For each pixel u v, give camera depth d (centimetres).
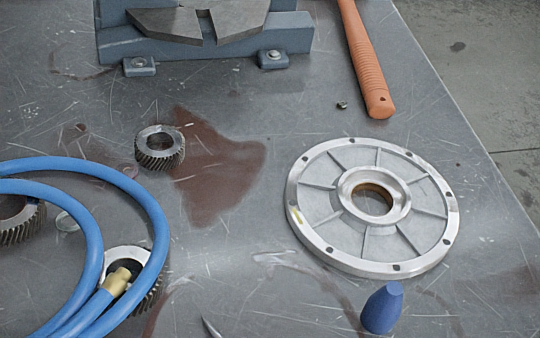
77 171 63.8
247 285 57.4
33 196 58.1
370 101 74.3
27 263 56.6
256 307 55.9
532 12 261.4
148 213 59.5
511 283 60.7
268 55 79.2
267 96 76.0
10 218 56.9
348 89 78.5
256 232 61.7
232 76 77.9
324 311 56.4
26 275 55.8
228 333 53.9
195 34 72.9
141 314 54.2
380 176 66.5
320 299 57.2
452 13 254.7
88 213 56.6
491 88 223.1
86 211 56.7
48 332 49.6
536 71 233.0
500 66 232.9
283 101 75.6
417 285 59.4
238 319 54.9
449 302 58.5
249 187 65.5
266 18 78.5
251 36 78.2
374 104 73.6
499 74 229.4
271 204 64.3
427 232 62.6
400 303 52.2
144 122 70.6
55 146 66.7
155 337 53.0
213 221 62.0
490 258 62.5
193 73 77.5
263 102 75.1
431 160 71.3
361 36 81.7
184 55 78.2
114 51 75.4
